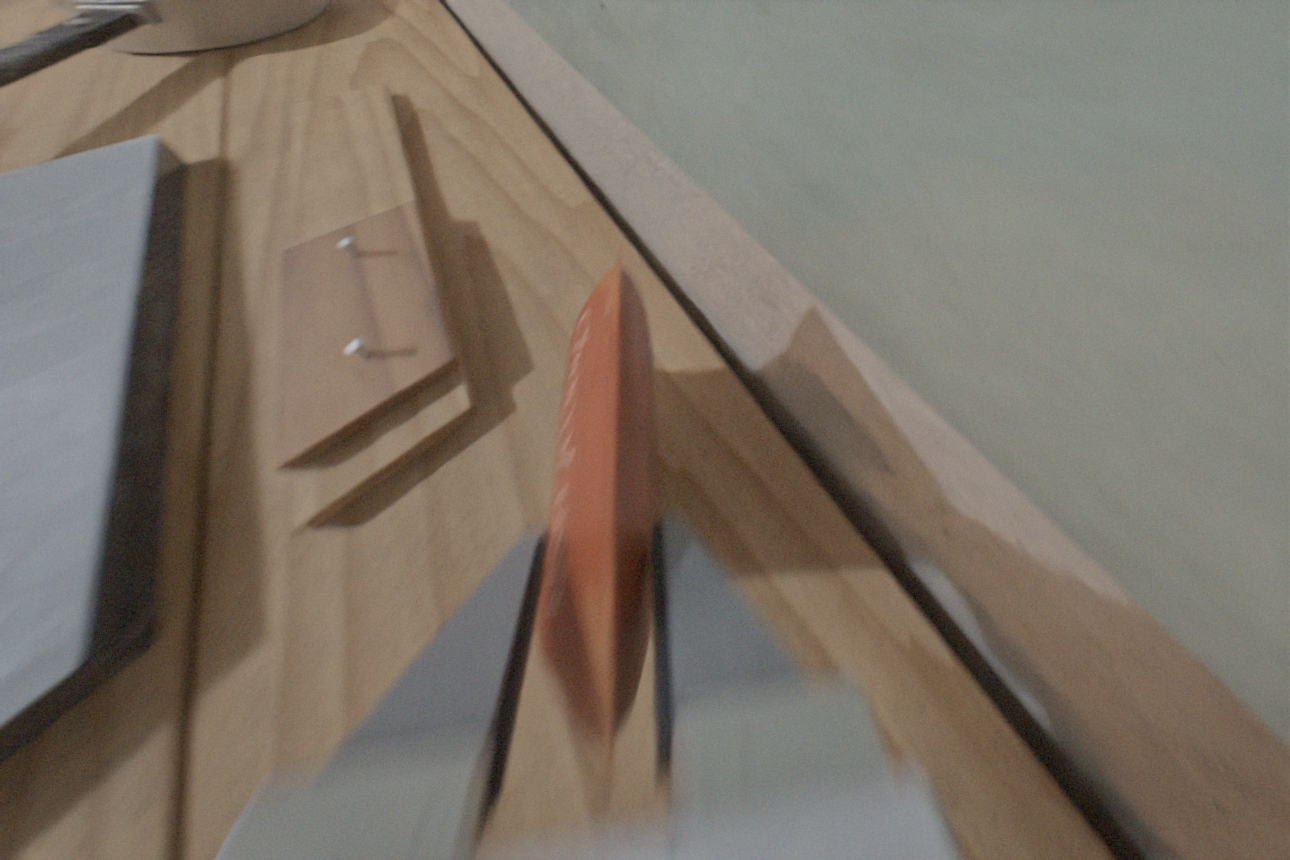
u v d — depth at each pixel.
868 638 0.150
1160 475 0.075
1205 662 0.080
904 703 0.140
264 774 0.118
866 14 0.089
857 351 0.156
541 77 0.355
